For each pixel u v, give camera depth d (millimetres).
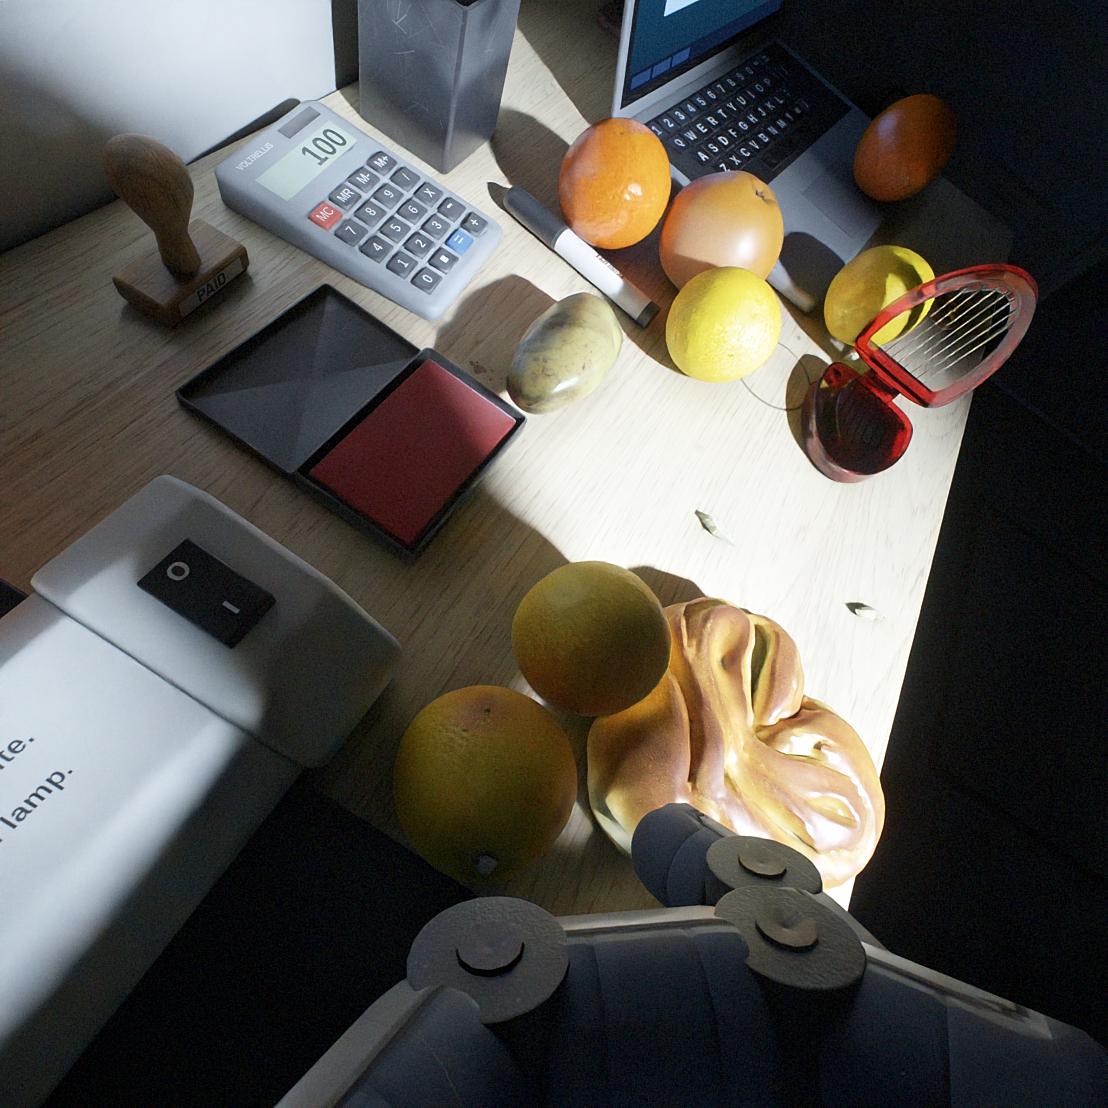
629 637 226
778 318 342
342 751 243
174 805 158
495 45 348
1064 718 1420
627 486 341
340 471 273
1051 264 1612
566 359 288
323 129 343
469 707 207
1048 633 1518
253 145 321
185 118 313
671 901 83
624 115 446
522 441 329
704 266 371
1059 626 1541
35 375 259
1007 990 1109
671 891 83
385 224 336
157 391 273
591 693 230
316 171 331
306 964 182
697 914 55
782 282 448
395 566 279
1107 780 1386
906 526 406
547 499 320
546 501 319
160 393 273
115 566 167
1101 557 1724
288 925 184
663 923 53
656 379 381
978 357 520
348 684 191
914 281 395
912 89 1488
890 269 397
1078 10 1273
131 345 278
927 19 1390
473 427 306
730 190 354
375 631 197
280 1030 175
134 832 152
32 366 260
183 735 159
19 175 265
